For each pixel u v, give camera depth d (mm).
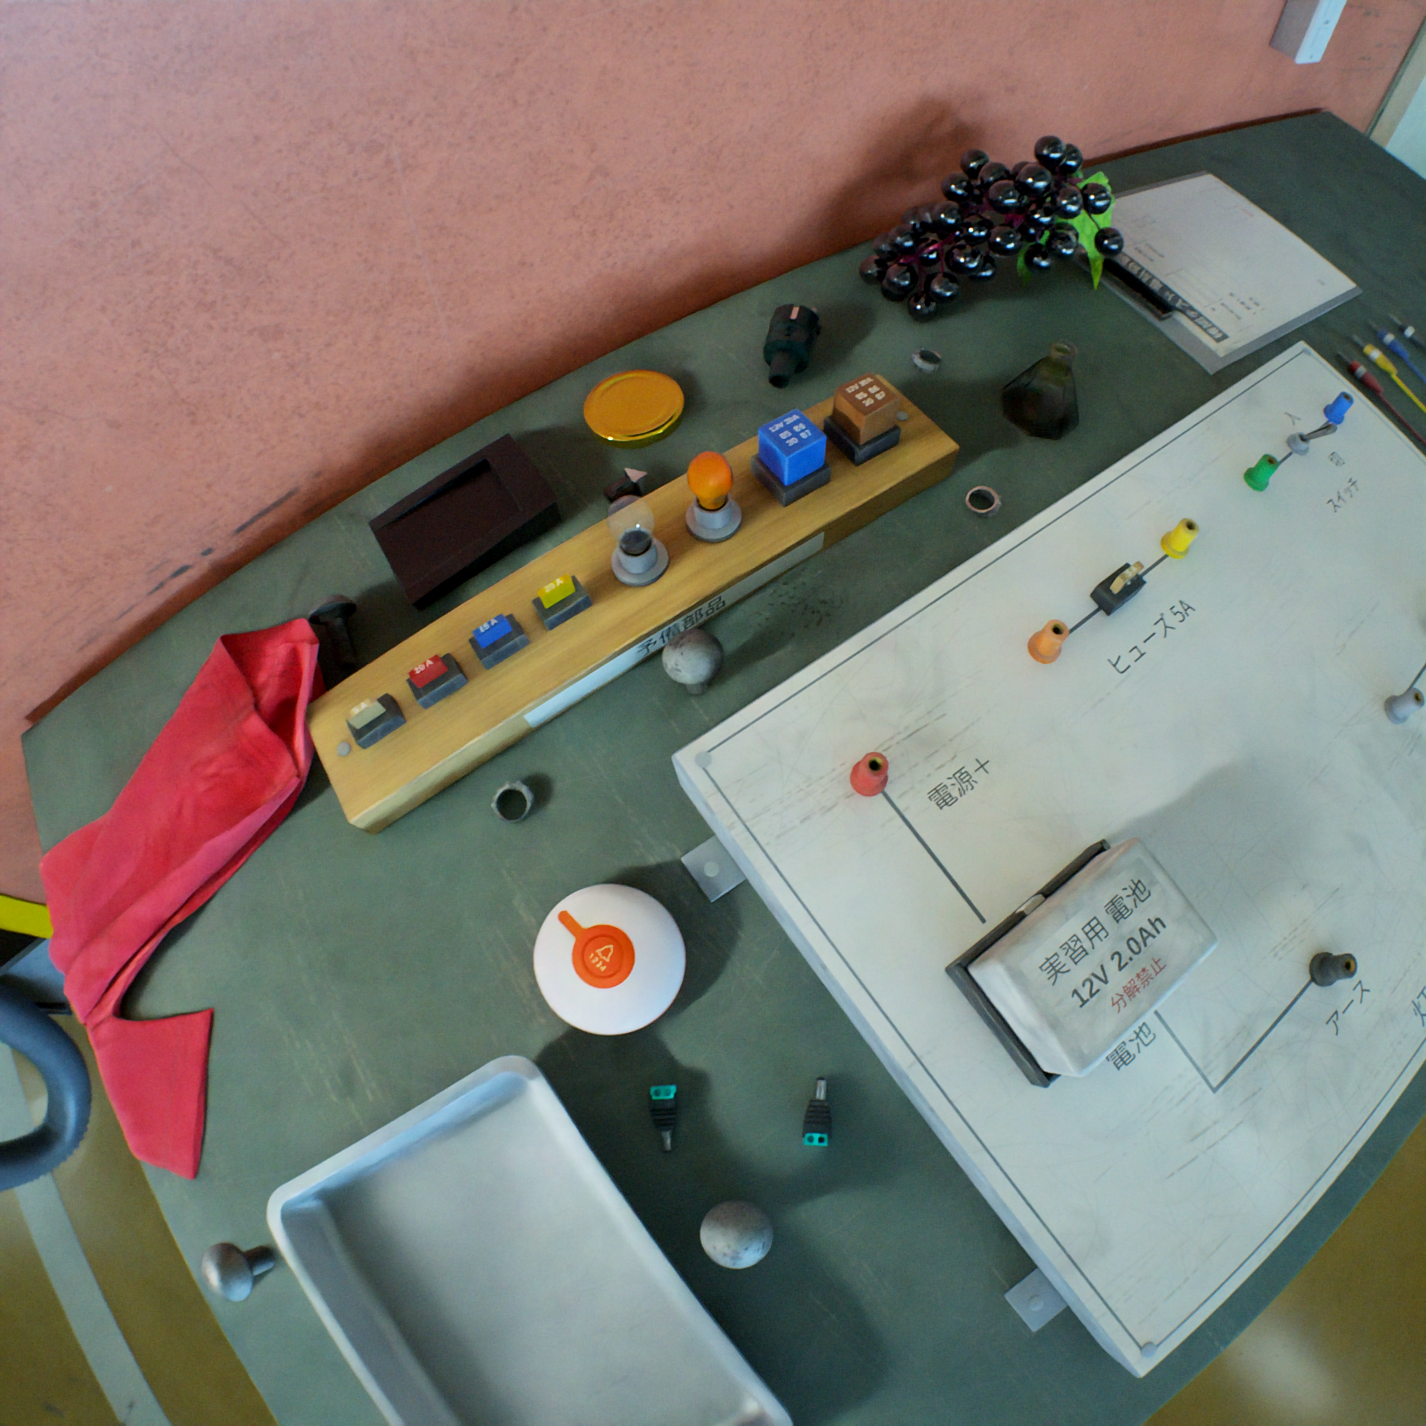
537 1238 317
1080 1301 261
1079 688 372
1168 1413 800
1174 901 277
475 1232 318
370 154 326
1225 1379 811
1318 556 401
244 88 256
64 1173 968
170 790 396
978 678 376
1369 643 377
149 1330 866
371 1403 279
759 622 443
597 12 324
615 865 391
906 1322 297
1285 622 384
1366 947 311
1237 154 683
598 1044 356
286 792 387
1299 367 468
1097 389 513
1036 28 473
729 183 479
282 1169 329
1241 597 391
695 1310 280
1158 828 342
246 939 378
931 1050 309
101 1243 923
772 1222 320
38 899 581
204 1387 834
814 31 399
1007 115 550
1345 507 416
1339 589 392
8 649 393
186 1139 330
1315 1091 287
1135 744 360
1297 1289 857
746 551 427
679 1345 295
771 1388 286
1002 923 321
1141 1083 297
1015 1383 280
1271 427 443
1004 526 465
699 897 384
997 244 445
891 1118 338
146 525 411
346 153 317
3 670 400
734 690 427
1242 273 575
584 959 348
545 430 507
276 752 412
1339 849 332
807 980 366
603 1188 303
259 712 413
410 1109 343
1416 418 511
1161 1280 260
